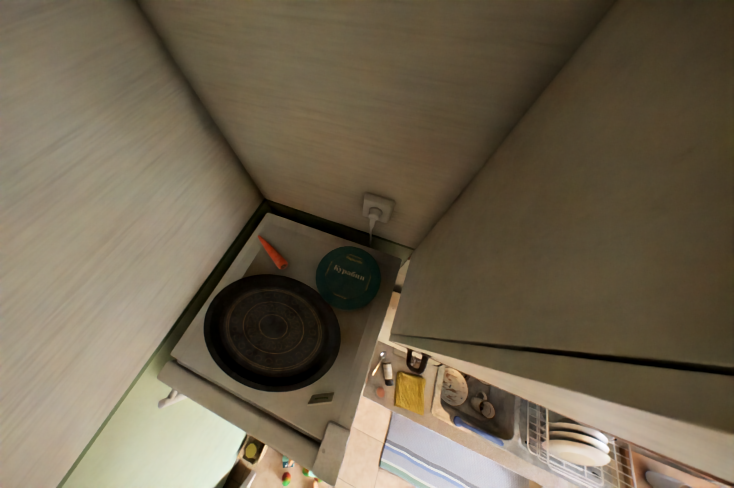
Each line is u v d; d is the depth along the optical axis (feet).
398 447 4.908
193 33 0.991
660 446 0.579
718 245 0.221
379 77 0.852
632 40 0.419
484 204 0.837
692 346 0.214
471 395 3.507
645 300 0.262
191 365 1.669
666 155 0.294
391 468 4.748
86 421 1.388
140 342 1.560
